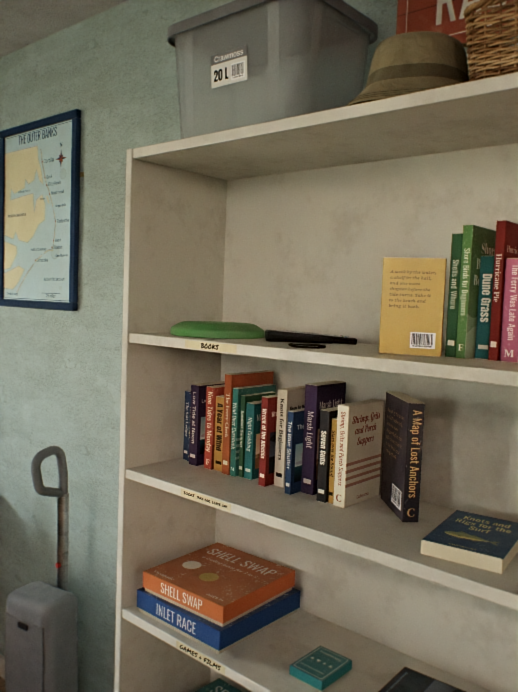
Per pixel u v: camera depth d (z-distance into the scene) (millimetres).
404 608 1397
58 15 2097
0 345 2556
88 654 2210
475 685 1290
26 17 2121
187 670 1733
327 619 1532
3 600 2597
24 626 1866
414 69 1074
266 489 1402
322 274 1515
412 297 1140
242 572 1544
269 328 1626
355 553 1109
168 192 1563
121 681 1566
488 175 1250
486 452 1268
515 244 1109
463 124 1103
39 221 2316
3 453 2564
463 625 1309
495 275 1084
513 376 924
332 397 1397
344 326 1478
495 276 1084
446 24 1287
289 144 1290
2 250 2486
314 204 1524
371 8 1418
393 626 1416
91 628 2194
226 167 1538
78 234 2173
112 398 2080
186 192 1606
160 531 1624
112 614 2112
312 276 1534
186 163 1510
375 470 1375
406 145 1262
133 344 1518
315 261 1527
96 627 2174
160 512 1619
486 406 1265
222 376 1740
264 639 1434
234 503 1298
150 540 1602
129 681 1585
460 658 1315
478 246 1112
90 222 2133
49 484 2345
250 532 1688
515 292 1067
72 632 1909
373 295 1426
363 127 1145
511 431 1235
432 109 1025
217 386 1550
